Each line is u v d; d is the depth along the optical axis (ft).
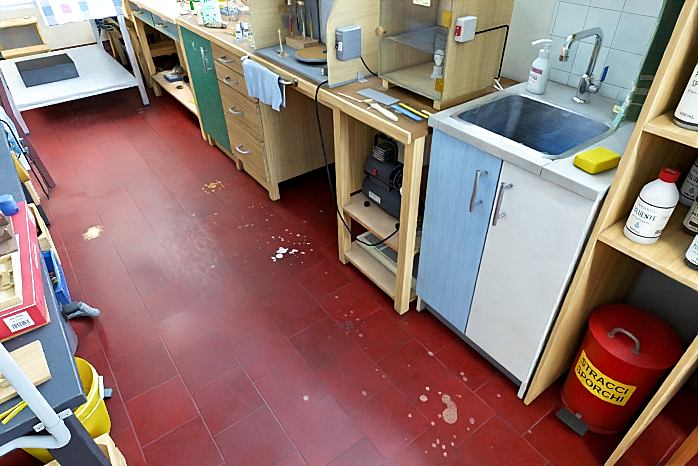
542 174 3.577
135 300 6.397
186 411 5.021
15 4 9.508
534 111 4.674
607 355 4.152
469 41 4.460
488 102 4.584
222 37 7.311
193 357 5.598
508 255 4.289
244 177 9.049
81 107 12.164
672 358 3.999
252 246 7.305
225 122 8.658
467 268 4.852
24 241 3.160
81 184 8.963
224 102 8.264
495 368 5.382
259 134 7.496
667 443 4.627
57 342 2.674
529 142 4.841
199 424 4.896
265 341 5.772
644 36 4.172
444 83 4.524
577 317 4.383
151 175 9.189
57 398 2.378
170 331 5.935
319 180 8.897
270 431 4.817
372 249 6.603
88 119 11.514
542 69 4.584
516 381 5.183
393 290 6.128
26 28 14.720
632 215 3.361
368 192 6.047
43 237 6.689
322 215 7.951
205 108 9.331
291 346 5.701
